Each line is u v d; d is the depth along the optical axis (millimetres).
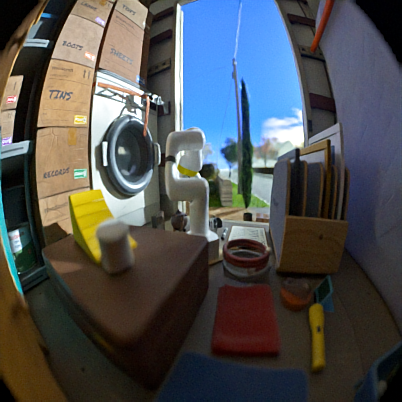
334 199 360
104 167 688
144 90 882
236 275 459
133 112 817
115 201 777
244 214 2449
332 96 579
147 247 374
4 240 142
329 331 225
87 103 499
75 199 354
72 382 129
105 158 653
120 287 229
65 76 332
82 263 283
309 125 696
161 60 973
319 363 152
